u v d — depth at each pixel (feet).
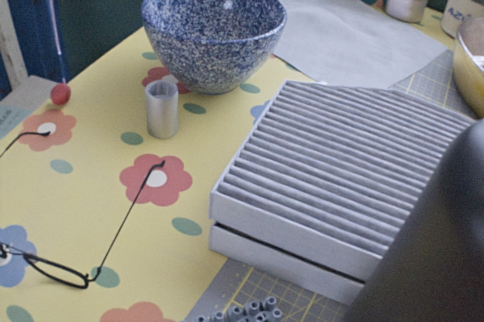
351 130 1.134
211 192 0.931
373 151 1.080
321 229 0.906
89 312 0.903
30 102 2.888
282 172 1.017
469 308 0.330
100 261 1.000
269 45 1.293
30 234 1.029
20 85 3.024
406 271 0.416
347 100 1.244
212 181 1.215
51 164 1.206
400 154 1.080
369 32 1.944
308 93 1.227
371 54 1.792
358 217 0.922
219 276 0.996
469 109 1.590
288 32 1.813
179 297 0.956
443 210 0.353
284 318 0.931
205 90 1.429
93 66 1.574
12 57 2.885
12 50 2.863
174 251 1.043
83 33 3.914
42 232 1.038
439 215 0.359
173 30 1.535
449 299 0.349
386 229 0.908
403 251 0.431
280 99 1.205
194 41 1.192
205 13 1.583
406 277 0.415
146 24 1.263
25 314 0.873
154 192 1.169
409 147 1.116
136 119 1.375
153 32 1.249
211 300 0.950
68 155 1.238
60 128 1.318
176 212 1.128
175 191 1.178
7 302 0.886
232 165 1.013
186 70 1.307
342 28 1.898
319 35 1.862
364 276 0.898
